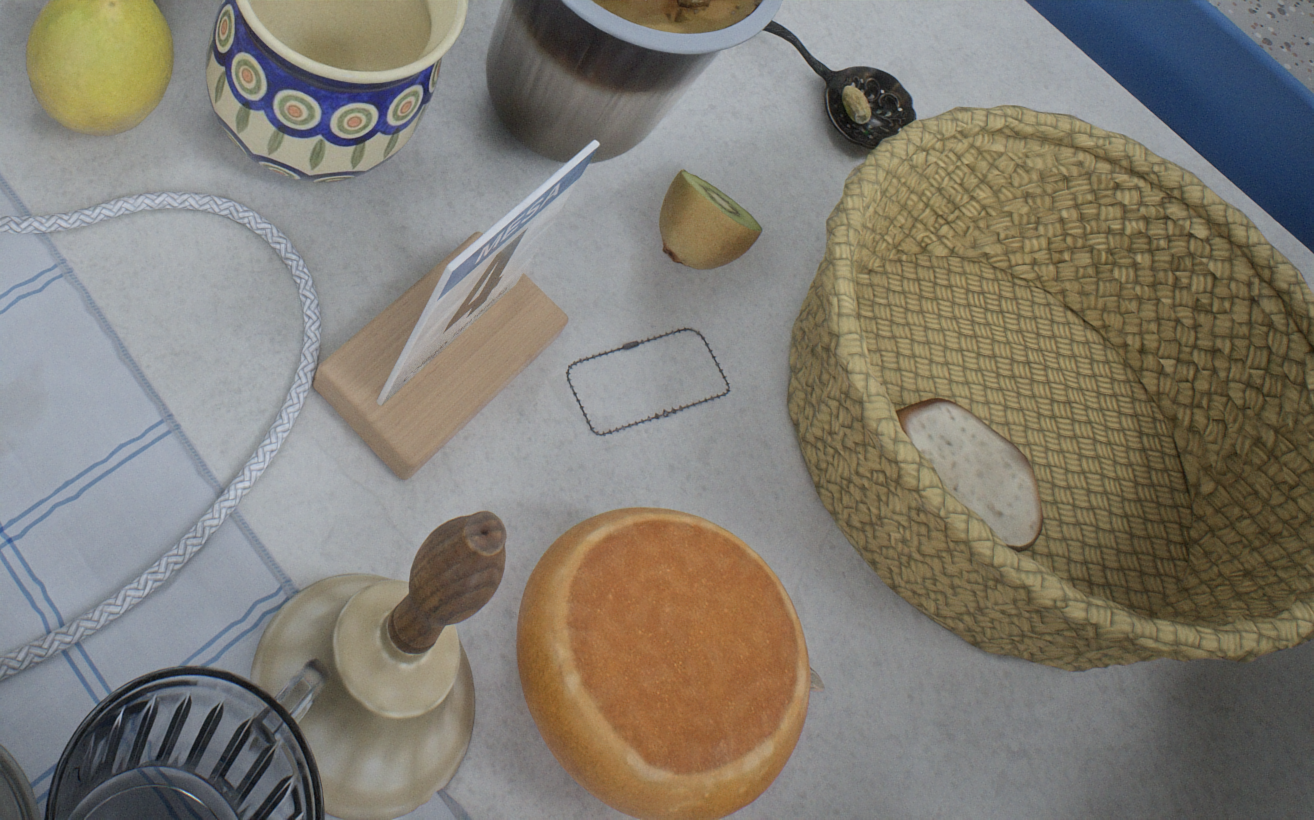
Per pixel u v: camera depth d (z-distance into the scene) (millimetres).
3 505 618
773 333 747
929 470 615
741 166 801
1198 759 677
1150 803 661
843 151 822
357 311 702
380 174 747
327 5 764
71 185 705
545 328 699
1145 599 706
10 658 580
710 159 799
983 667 677
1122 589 707
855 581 685
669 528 603
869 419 626
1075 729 671
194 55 761
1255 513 704
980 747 657
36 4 757
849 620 674
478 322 693
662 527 603
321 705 573
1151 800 662
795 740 579
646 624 580
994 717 665
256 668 600
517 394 697
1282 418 714
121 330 671
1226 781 675
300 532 640
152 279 688
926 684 666
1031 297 788
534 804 602
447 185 752
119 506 628
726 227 727
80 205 701
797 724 579
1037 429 744
